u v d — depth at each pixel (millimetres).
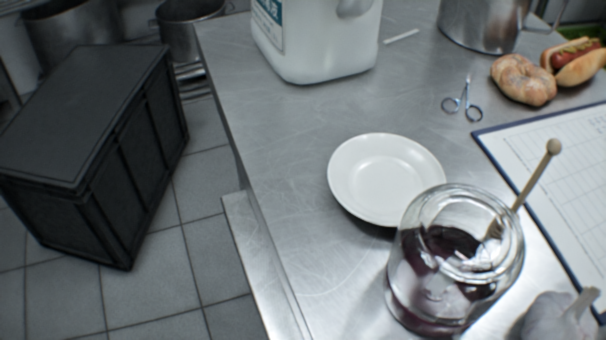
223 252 1199
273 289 332
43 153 890
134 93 1039
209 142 1508
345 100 421
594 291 195
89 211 893
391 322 264
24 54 1618
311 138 383
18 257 1142
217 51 486
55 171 851
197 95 1698
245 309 1078
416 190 333
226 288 1120
